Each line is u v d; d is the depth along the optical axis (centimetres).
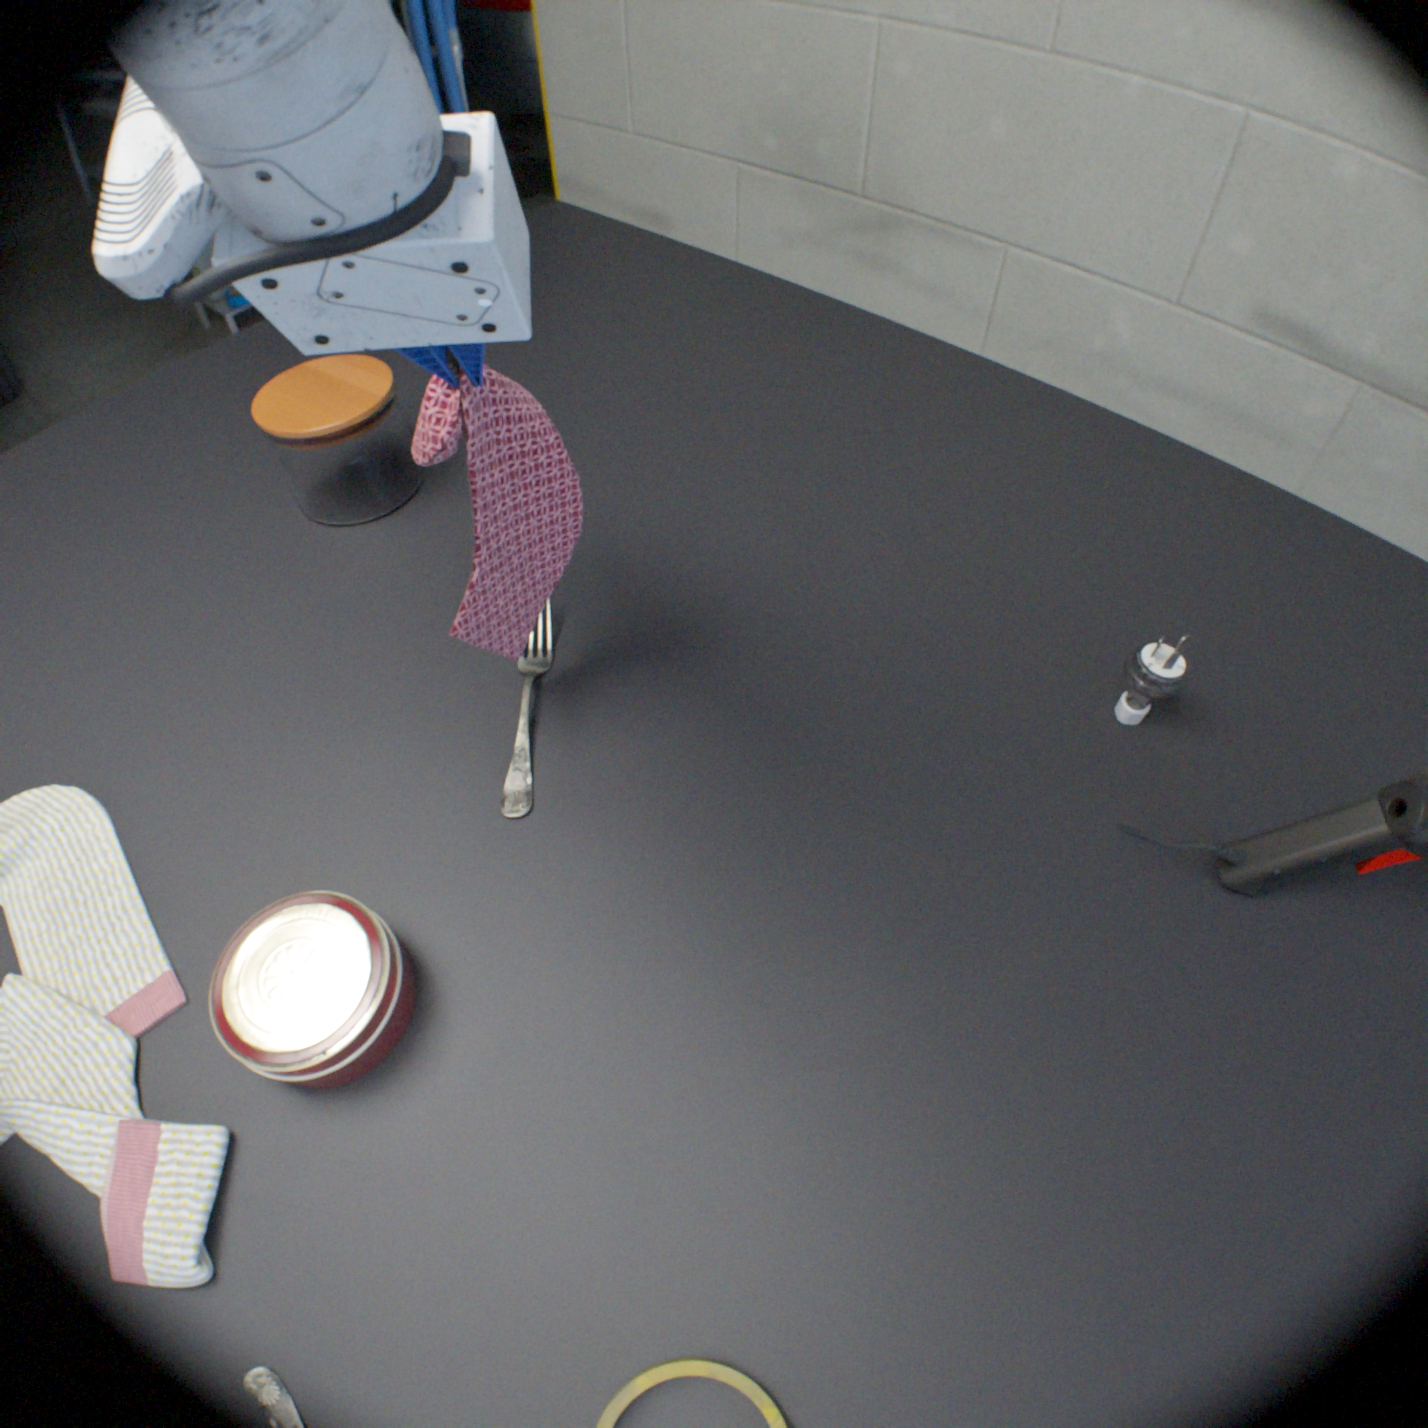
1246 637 62.6
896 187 90.8
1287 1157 38.6
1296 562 68.6
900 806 52.4
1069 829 51.5
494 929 46.7
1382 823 41.2
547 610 60.9
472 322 31.2
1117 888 48.8
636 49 100.3
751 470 75.0
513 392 45.6
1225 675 60.0
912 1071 42.0
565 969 45.3
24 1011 40.0
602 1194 38.0
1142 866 49.8
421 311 29.9
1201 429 85.2
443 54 228.0
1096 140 73.5
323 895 42.8
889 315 102.9
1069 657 60.8
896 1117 40.5
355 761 53.9
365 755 54.2
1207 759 55.0
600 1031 43.1
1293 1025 43.2
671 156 108.8
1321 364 72.7
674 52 97.1
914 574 66.4
